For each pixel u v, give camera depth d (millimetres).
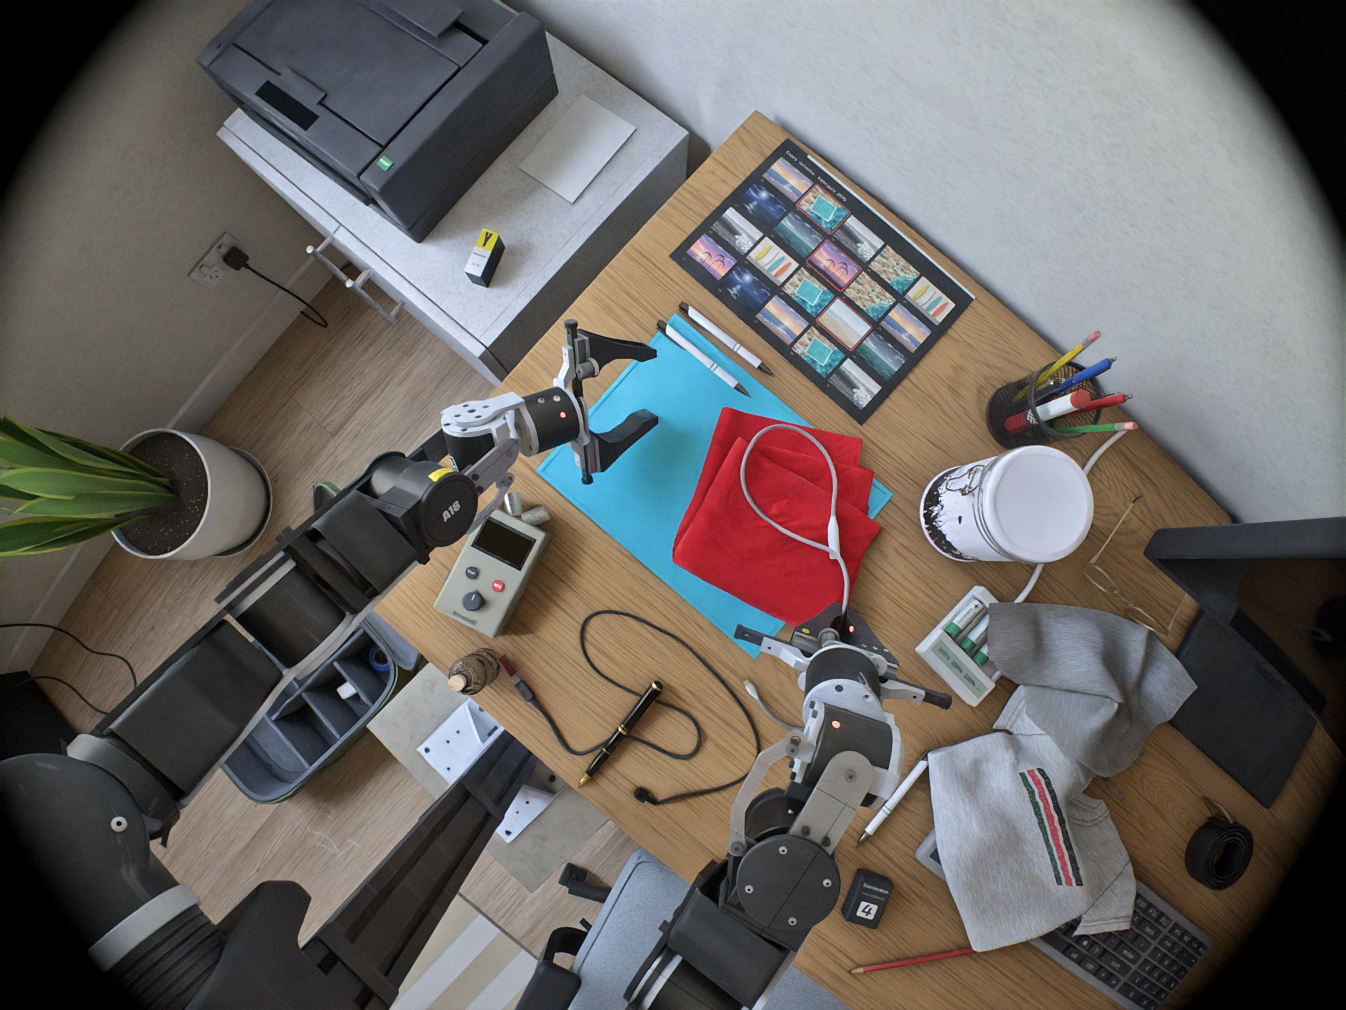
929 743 686
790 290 723
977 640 674
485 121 798
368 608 470
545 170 878
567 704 690
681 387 715
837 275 725
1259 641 549
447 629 696
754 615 695
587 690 691
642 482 707
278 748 1370
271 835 1390
